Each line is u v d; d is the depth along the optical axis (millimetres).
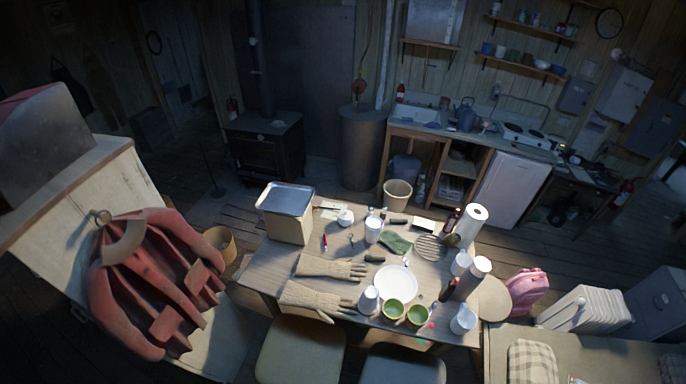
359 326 1628
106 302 467
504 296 1310
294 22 2045
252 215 2378
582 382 920
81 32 1890
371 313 961
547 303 1706
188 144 3434
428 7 1513
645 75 1272
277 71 2450
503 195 2020
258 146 2127
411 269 1131
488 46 1658
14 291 1477
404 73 2167
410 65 2098
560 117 1913
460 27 1541
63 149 411
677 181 3452
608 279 1821
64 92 379
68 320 1420
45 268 358
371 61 2175
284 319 1211
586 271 1908
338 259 1138
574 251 2093
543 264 1993
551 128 2018
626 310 1006
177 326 716
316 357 1076
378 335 1594
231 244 1883
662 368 830
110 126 2640
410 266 1143
